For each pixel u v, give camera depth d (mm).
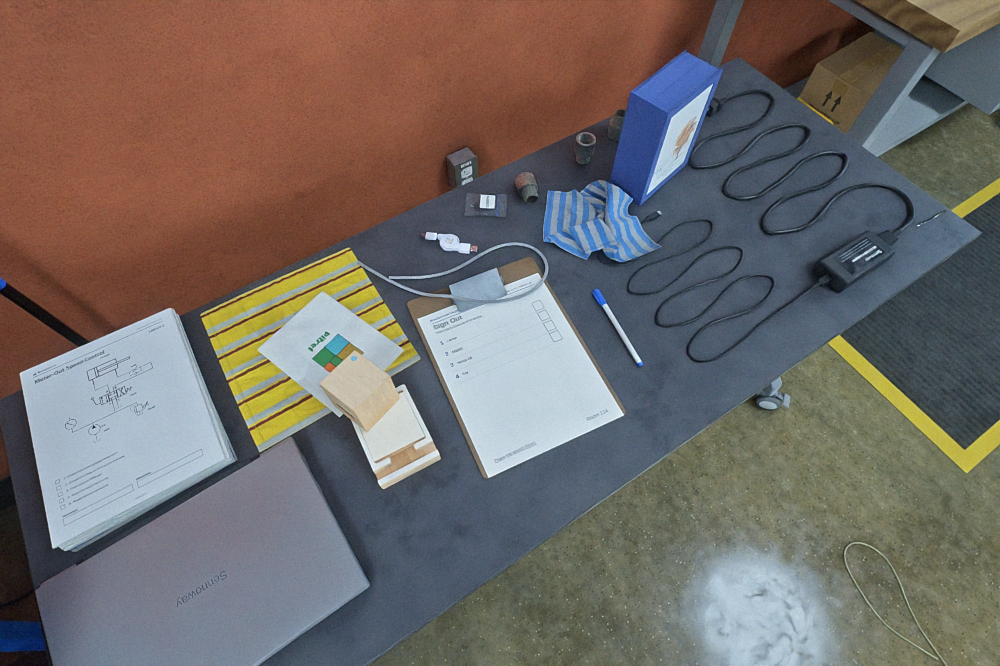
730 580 1367
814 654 1289
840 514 1448
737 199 993
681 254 934
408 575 683
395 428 756
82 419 751
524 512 722
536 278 904
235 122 1026
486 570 686
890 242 916
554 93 1447
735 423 1572
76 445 732
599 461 756
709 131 1086
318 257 928
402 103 1203
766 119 1104
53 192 940
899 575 1375
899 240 951
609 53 1450
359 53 1060
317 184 1239
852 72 1774
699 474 1499
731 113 1113
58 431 742
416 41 1109
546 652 1289
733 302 886
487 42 1207
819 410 1593
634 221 957
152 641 628
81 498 698
